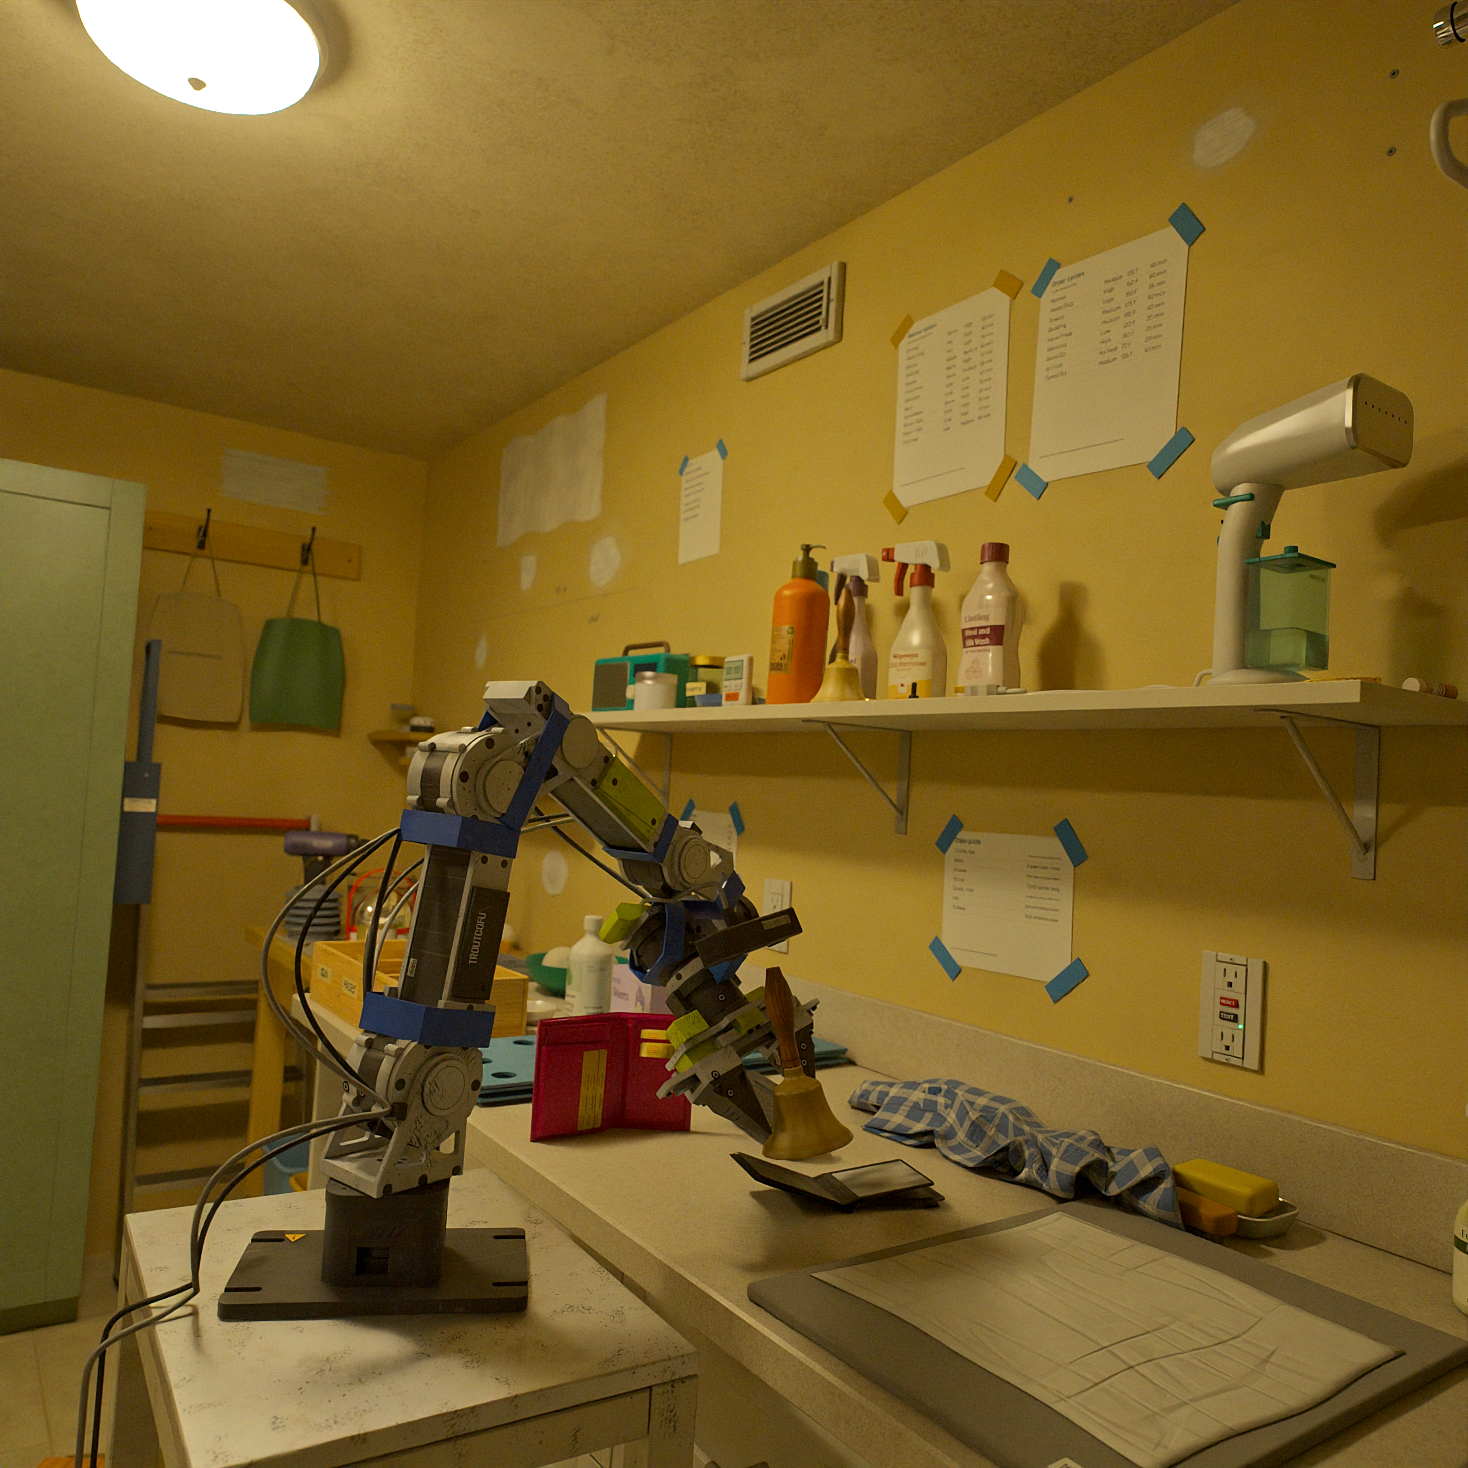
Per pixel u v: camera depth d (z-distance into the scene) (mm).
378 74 1535
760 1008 1065
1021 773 1478
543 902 2587
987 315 1585
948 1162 1244
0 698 2472
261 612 3177
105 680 2579
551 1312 814
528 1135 1249
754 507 2017
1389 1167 1061
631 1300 841
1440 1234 1022
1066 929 1400
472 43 1458
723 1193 1107
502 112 1606
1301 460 1042
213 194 1890
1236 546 1110
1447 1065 1044
